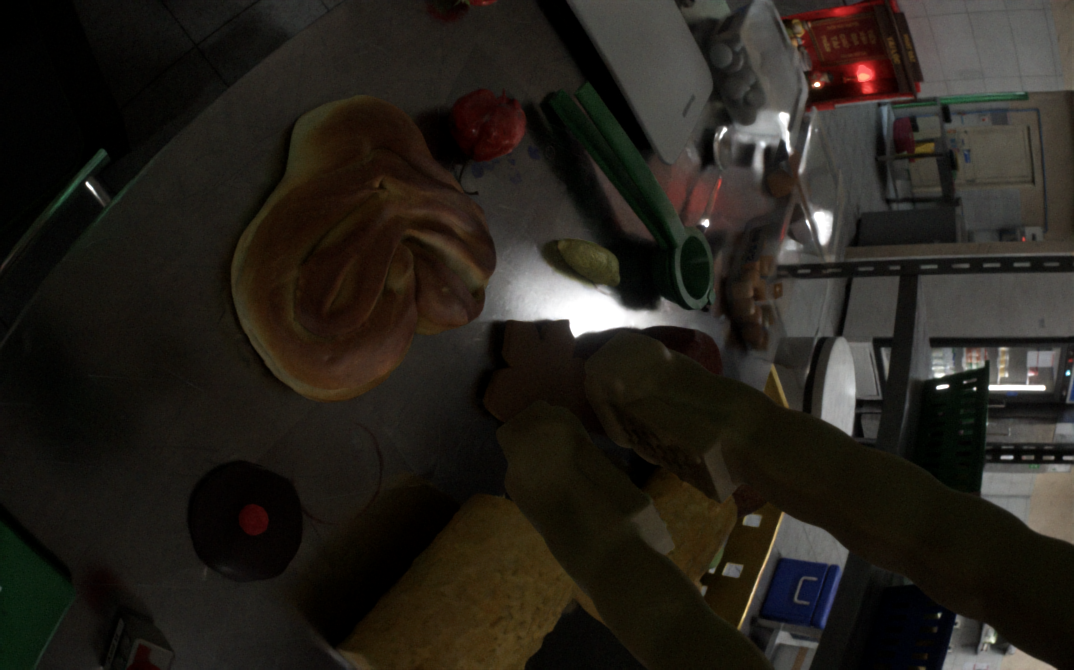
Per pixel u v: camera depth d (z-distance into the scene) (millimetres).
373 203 277
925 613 555
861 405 4404
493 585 292
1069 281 2762
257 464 273
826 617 2692
